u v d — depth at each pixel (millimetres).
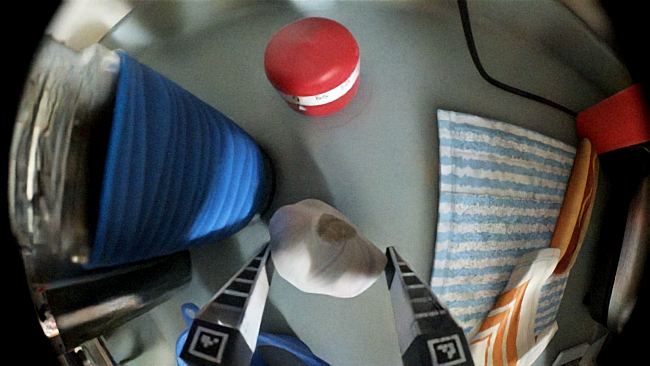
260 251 123
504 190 144
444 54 162
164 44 204
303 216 124
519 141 145
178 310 173
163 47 204
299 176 168
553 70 144
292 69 118
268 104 175
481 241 144
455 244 147
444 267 146
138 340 130
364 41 170
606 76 86
